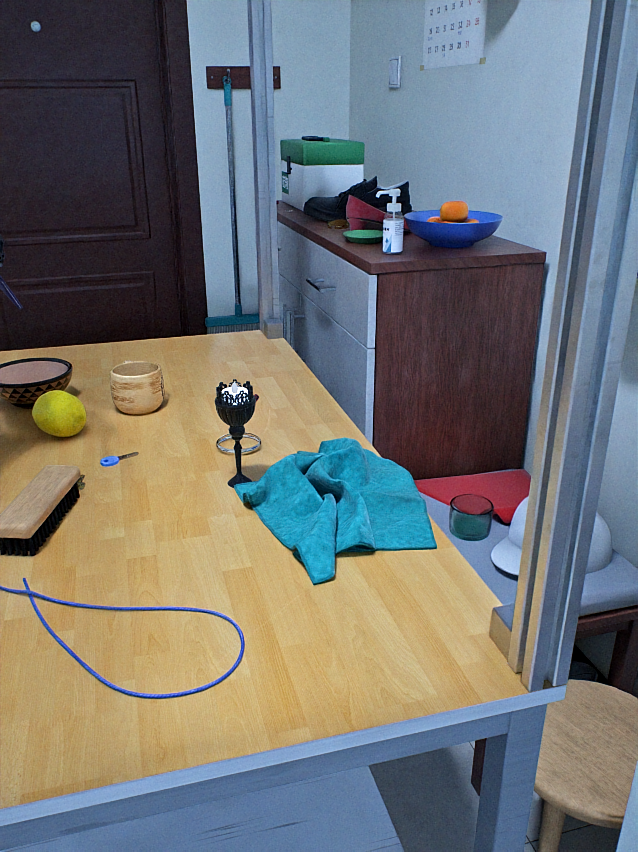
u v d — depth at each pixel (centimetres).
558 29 147.8
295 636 73.3
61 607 77.9
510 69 165.9
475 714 65.3
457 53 188.0
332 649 71.5
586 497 58.7
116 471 106.8
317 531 85.6
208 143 261.4
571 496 58.2
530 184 163.7
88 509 96.8
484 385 166.4
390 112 234.0
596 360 54.8
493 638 72.1
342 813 111.3
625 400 141.4
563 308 54.3
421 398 163.2
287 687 66.9
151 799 60.5
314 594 79.6
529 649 64.9
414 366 159.6
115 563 85.3
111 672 68.9
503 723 68.2
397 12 220.1
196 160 261.4
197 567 84.4
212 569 84.0
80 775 58.3
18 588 81.0
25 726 62.9
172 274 292.6
